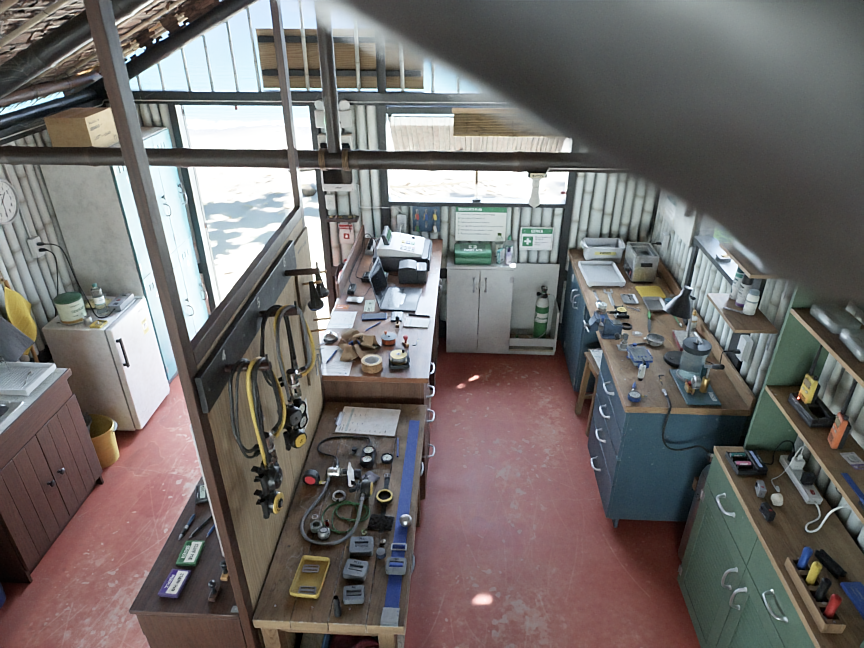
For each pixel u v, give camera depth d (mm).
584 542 3454
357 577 2263
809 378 2331
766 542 2262
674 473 3319
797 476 2515
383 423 3073
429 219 4868
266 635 2226
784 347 2439
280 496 2021
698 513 2905
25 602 3130
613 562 3336
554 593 3168
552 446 4165
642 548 3417
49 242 4052
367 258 4576
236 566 1990
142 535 3505
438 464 4012
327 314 5818
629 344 3611
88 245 4157
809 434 2255
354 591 2219
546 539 3473
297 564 2338
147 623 2165
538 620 3035
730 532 2569
